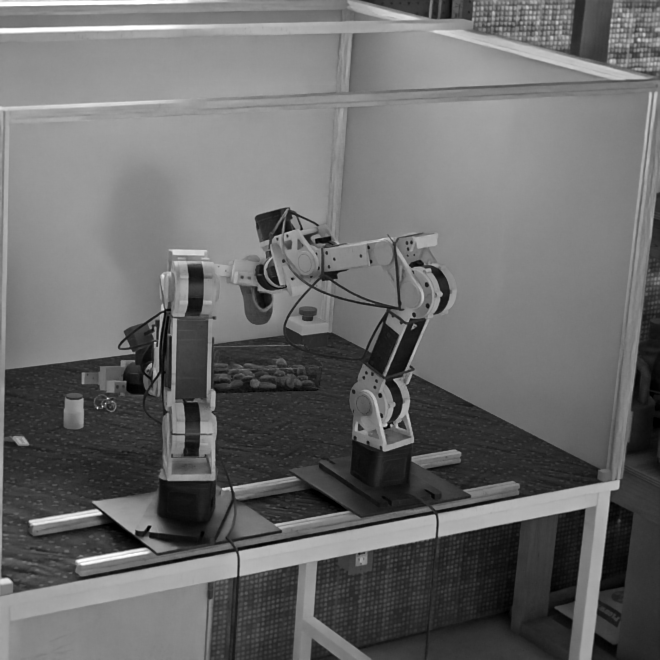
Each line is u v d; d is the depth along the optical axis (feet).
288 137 13.570
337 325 14.102
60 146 12.637
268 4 13.105
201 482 10.256
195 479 10.265
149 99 12.892
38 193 12.647
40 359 13.003
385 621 15.911
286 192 13.691
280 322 13.980
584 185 11.654
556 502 11.477
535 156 12.010
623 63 16.372
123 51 12.689
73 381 12.736
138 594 10.031
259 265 11.432
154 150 13.022
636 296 11.329
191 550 10.157
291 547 10.448
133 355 13.348
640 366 15.104
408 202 13.195
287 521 10.697
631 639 15.674
